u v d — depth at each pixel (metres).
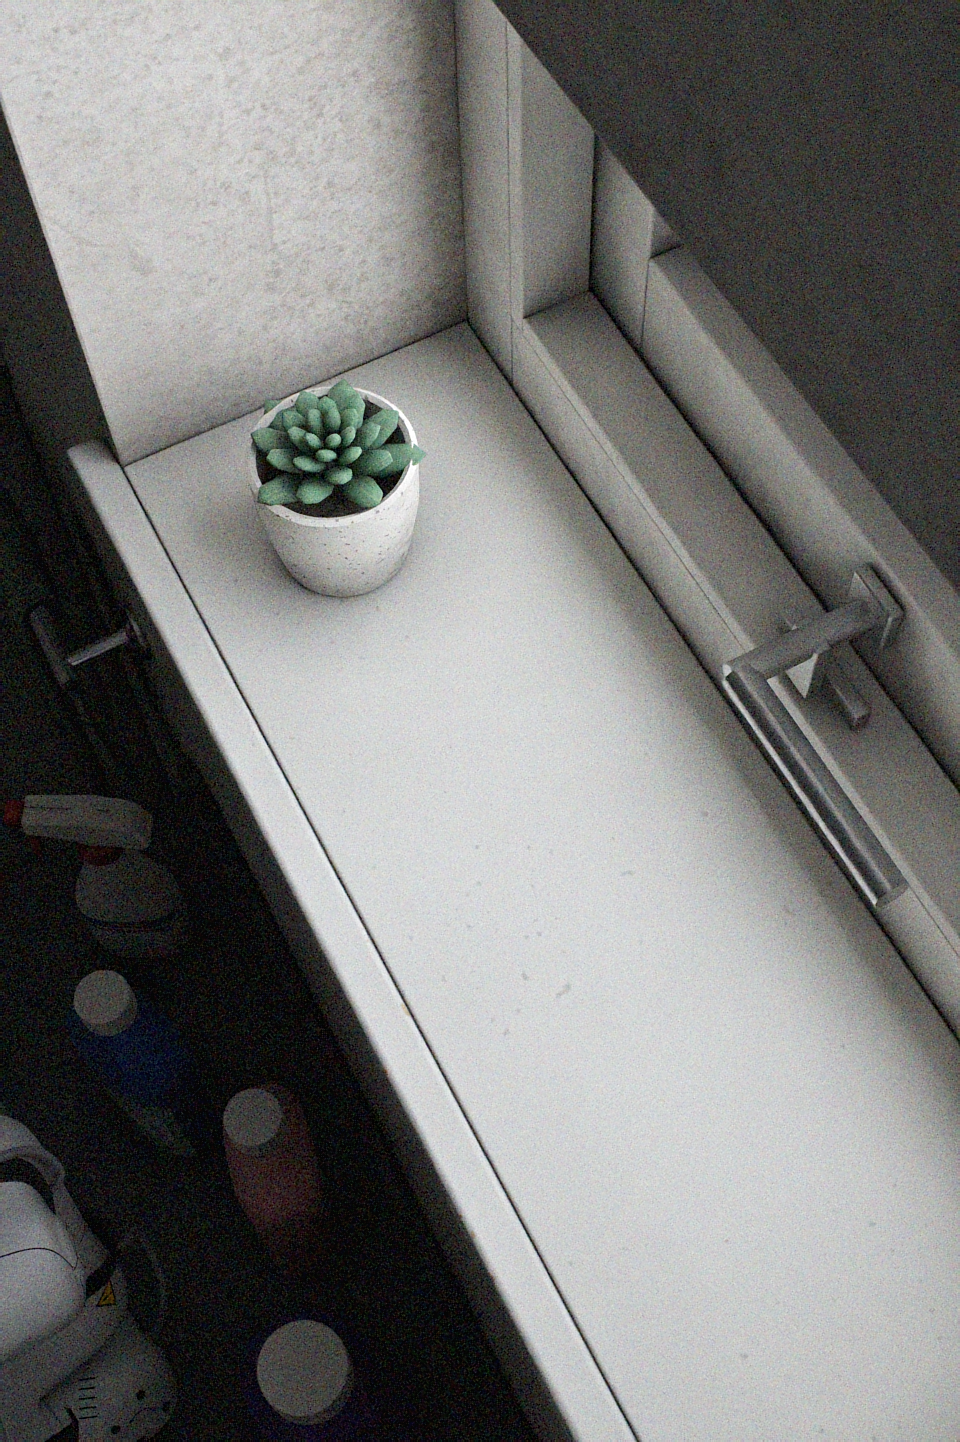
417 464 0.828
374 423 0.816
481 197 0.856
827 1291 0.713
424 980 0.782
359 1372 1.108
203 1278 1.359
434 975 0.783
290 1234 1.230
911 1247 0.720
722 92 0.164
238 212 0.820
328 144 0.813
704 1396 0.696
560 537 0.890
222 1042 1.447
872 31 0.138
